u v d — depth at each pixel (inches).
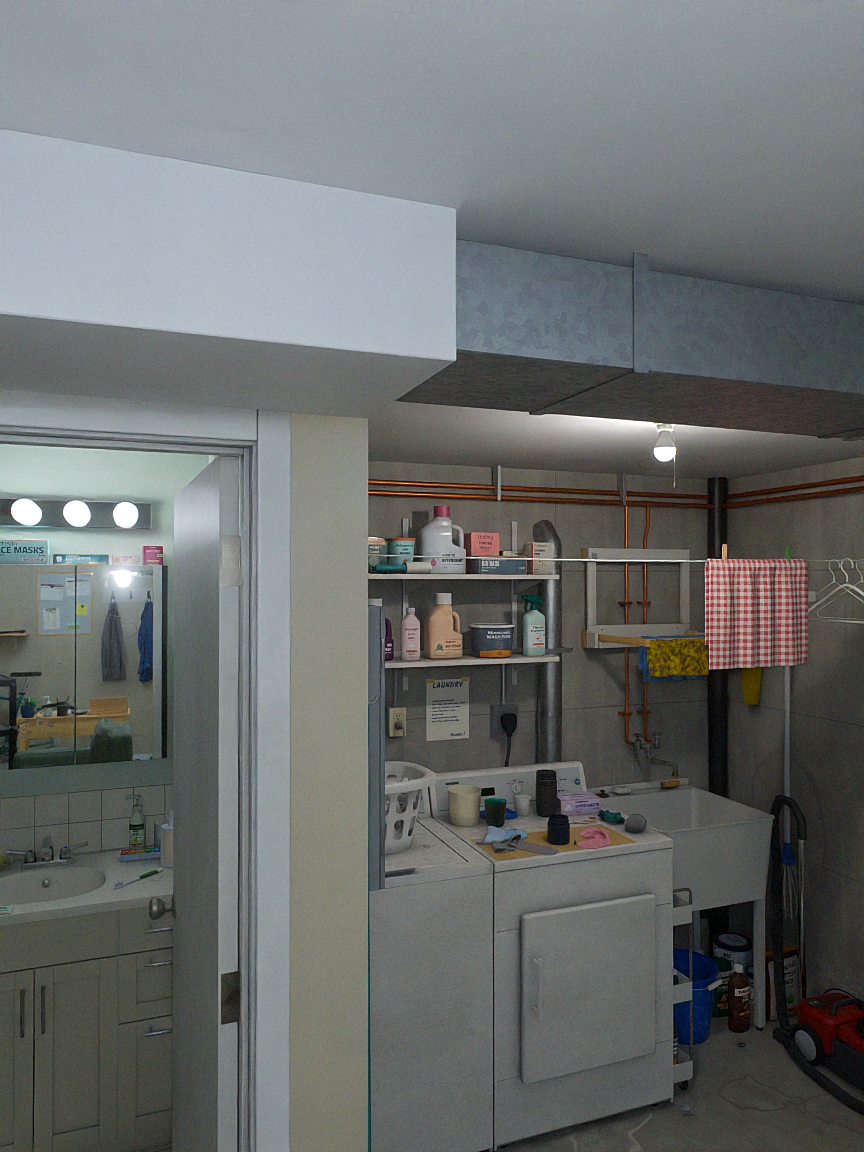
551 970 101.01
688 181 38.70
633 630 142.11
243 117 33.37
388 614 128.78
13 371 43.48
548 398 54.21
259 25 27.85
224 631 56.79
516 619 136.27
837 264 48.83
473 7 26.97
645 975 105.92
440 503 132.11
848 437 68.87
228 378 44.97
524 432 103.88
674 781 144.39
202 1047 63.74
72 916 95.48
